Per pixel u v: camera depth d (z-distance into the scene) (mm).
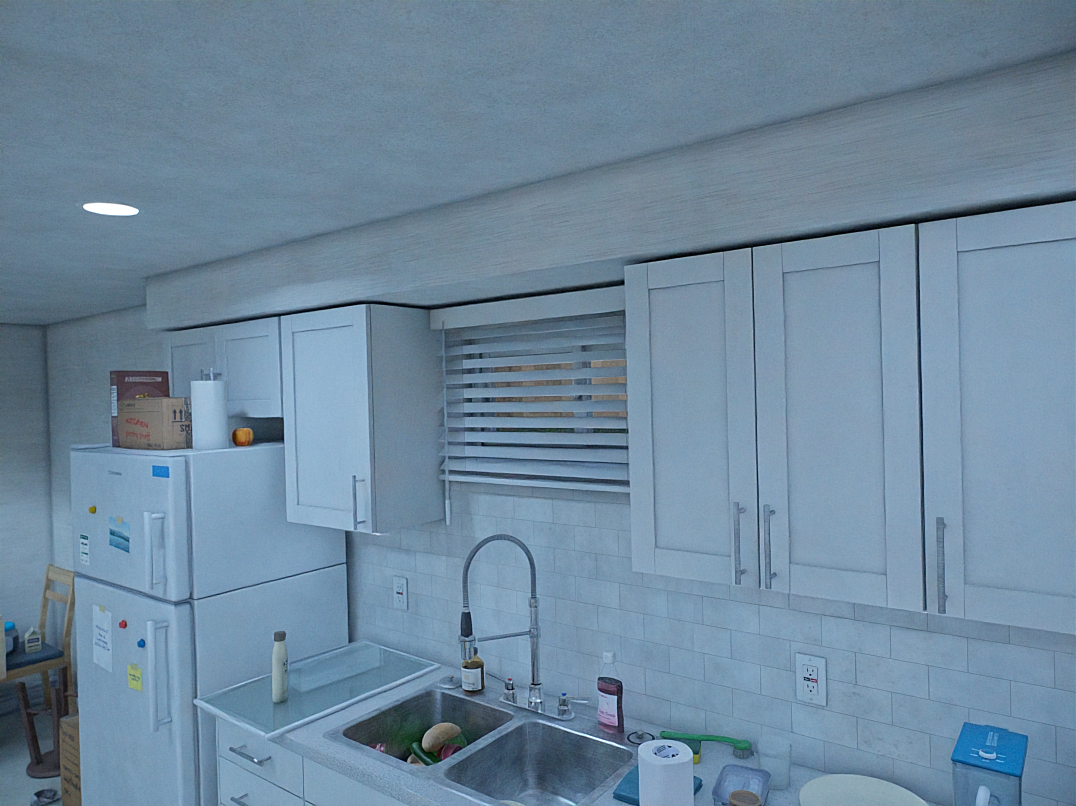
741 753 1826
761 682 1849
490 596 2393
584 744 1980
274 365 2542
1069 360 1200
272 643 2530
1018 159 1189
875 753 1690
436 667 2483
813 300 1444
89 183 1687
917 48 1118
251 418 3228
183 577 2286
